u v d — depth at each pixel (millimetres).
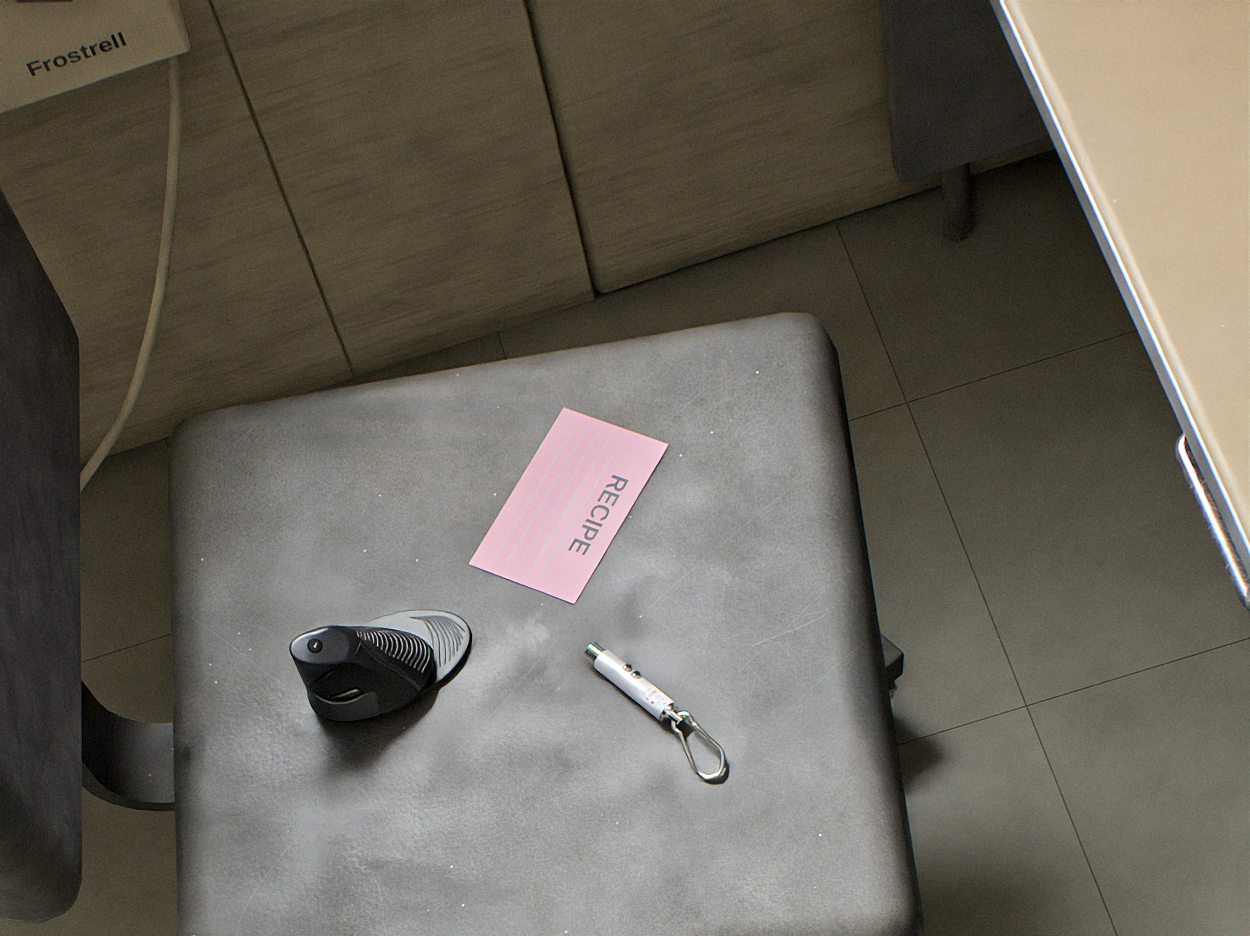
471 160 2137
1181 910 1996
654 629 1645
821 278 2289
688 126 2160
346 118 2063
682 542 1666
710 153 2195
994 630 2121
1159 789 2039
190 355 2267
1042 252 2256
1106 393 2189
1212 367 1328
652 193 2221
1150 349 1359
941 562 2155
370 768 1644
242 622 1706
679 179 2214
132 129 2022
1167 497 2139
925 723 2100
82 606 2302
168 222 1942
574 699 1636
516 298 2300
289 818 1641
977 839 2052
